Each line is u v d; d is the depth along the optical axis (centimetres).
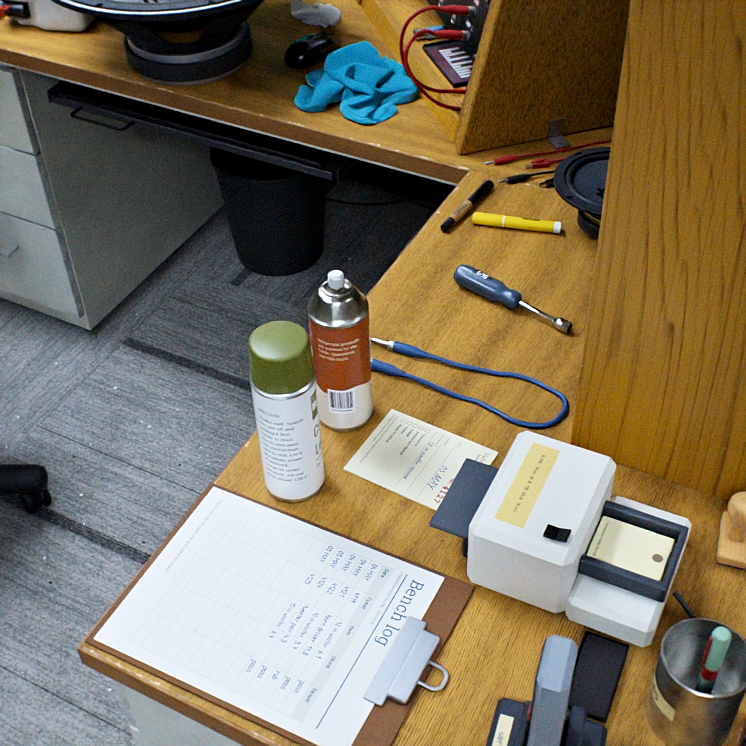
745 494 110.4
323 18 201.8
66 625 198.3
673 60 90.9
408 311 144.0
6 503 219.4
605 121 173.7
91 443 230.5
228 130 194.9
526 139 171.5
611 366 115.2
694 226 99.8
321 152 188.8
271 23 204.3
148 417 235.5
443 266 150.5
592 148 156.2
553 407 130.5
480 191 160.7
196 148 267.2
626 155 98.6
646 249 103.9
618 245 105.1
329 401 125.7
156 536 212.2
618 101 95.6
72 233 235.6
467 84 179.3
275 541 116.9
